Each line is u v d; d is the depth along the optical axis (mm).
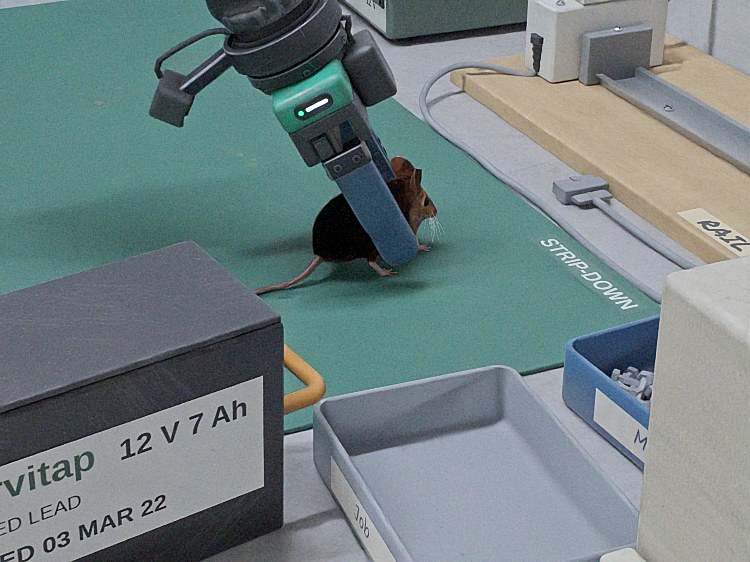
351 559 576
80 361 514
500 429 648
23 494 509
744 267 343
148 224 824
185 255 578
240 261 785
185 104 736
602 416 641
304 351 705
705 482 341
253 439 561
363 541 573
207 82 734
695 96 969
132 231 816
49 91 999
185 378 529
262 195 857
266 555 578
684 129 903
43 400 499
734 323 321
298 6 702
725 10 1048
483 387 644
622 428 629
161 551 559
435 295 754
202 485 556
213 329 534
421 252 795
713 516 341
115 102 982
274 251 795
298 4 699
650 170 866
